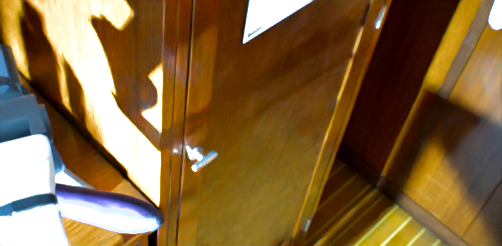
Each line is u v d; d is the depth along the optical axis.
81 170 1.091
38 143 0.578
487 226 1.972
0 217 0.529
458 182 1.965
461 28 1.681
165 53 0.809
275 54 1.047
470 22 1.653
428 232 2.166
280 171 1.414
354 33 1.235
